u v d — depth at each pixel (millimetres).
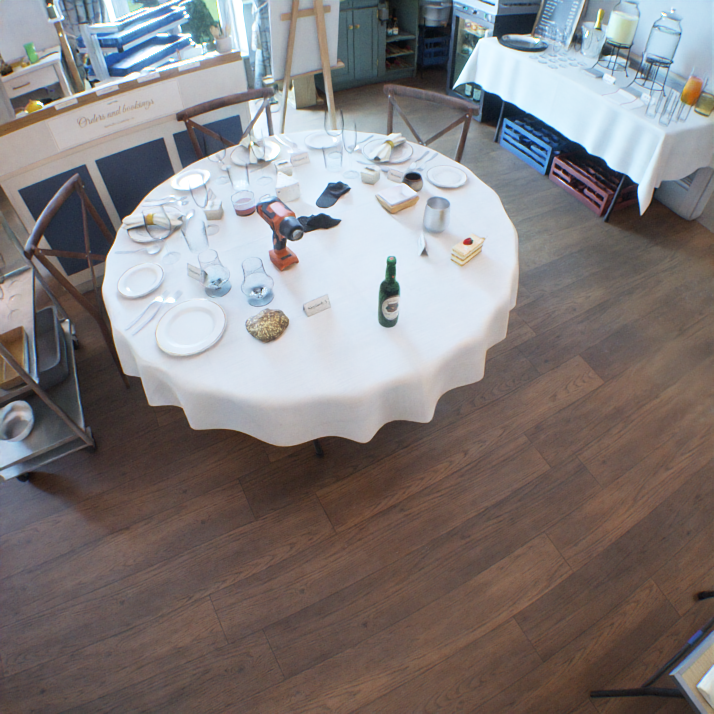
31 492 1739
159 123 2002
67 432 1711
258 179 1744
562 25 2766
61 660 1346
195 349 1217
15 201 1886
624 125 2245
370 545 1641
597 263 2554
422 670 1372
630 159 2310
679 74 2436
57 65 2807
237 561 1602
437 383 1255
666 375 2069
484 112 3526
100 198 2112
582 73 2529
